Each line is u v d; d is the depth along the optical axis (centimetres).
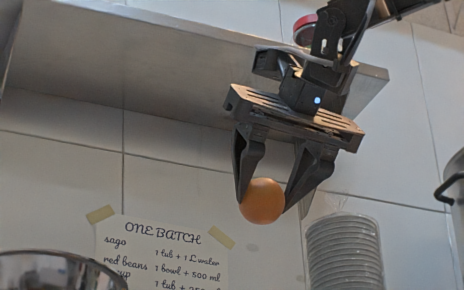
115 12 142.3
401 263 169.6
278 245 160.9
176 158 161.6
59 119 156.2
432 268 171.9
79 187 151.4
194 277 151.3
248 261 157.0
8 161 148.5
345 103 158.3
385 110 187.1
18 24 139.1
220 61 152.3
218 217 159.0
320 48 100.5
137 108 161.6
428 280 170.1
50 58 149.5
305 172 107.2
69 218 147.9
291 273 159.1
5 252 81.7
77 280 82.5
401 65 195.6
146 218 153.4
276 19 187.6
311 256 124.9
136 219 152.4
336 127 104.2
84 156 154.6
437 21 208.9
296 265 160.3
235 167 106.1
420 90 194.1
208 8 181.9
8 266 81.3
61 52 148.4
